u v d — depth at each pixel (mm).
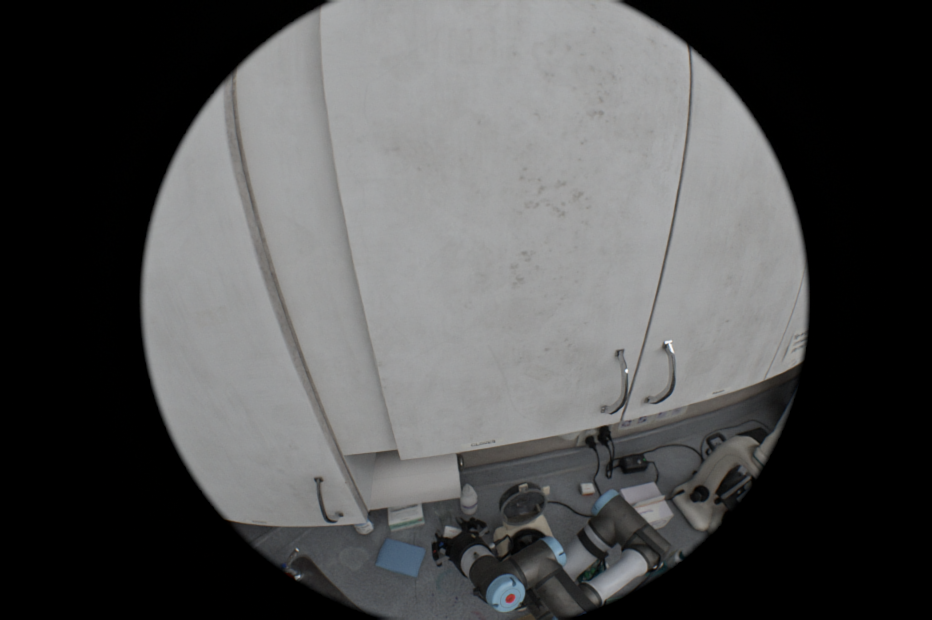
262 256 256
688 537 713
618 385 394
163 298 243
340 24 182
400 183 242
